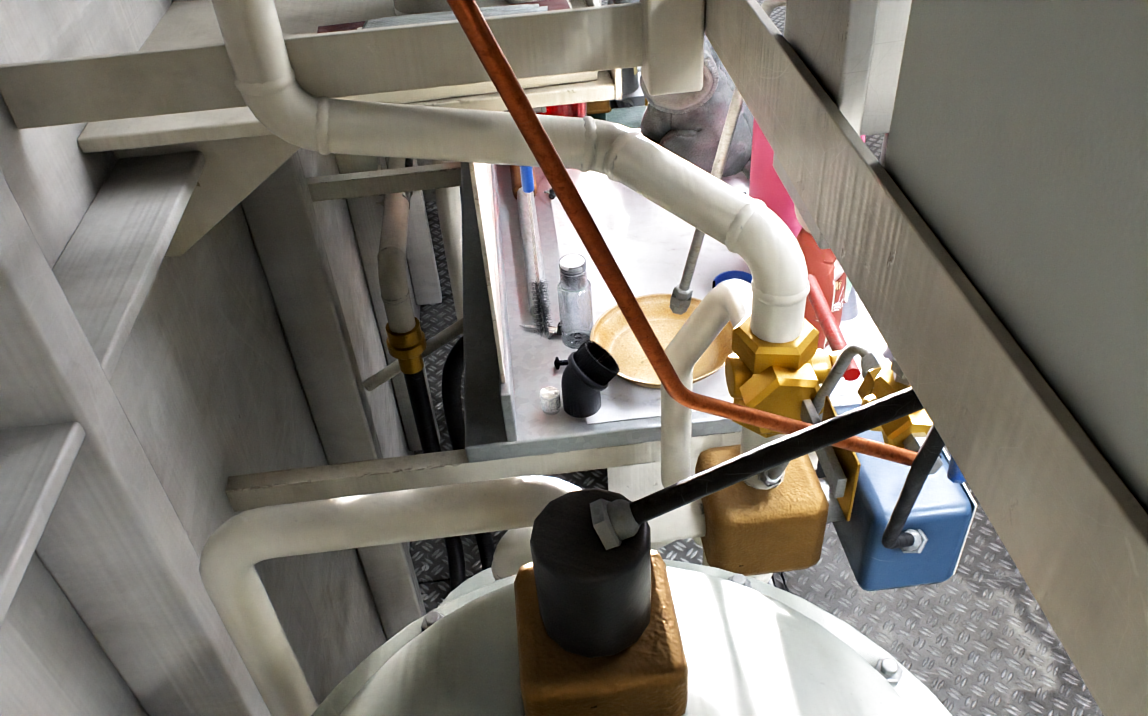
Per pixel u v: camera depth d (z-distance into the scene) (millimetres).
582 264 904
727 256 1075
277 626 524
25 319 438
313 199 1342
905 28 376
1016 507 247
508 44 574
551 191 1194
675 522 700
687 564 569
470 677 430
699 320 719
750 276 1025
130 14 773
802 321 590
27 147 586
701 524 701
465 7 299
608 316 966
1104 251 208
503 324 904
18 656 515
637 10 569
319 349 1150
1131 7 190
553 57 582
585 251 1102
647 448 889
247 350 985
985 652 1635
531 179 820
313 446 1217
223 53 560
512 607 471
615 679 373
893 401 331
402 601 1489
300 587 1083
